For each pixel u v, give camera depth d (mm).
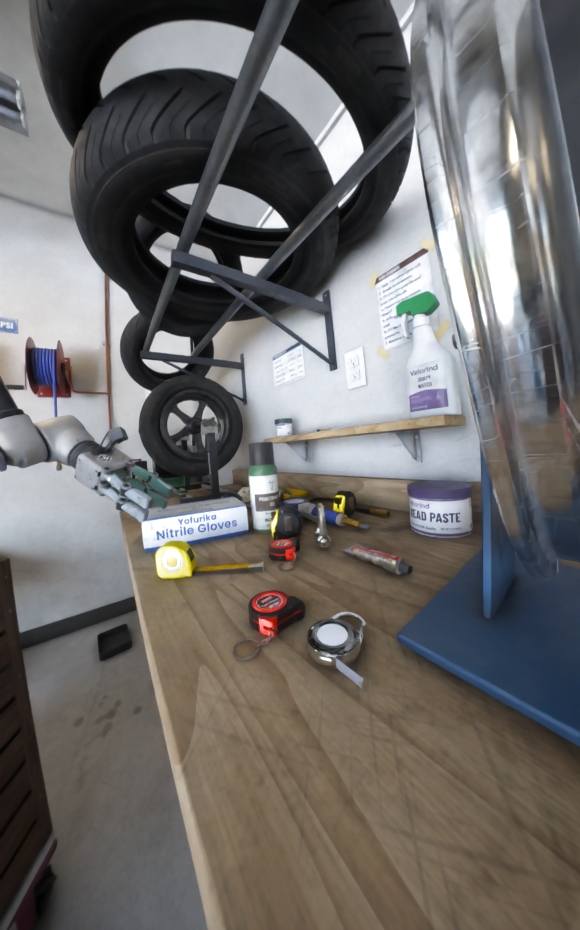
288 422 887
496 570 215
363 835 101
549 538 122
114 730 874
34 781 494
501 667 160
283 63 938
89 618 1496
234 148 359
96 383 1595
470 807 106
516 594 234
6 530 1298
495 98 71
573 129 66
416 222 557
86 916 473
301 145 393
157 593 324
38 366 1208
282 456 1071
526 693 141
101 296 1621
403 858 93
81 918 470
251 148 364
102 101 334
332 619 231
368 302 684
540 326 76
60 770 746
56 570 1420
